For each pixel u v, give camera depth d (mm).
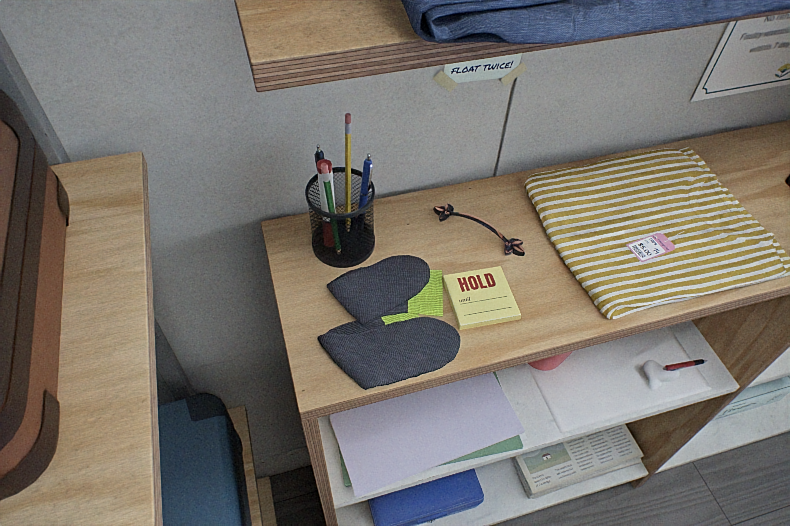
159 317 900
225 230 800
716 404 1114
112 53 574
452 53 389
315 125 710
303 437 1386
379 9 396
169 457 883
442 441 954
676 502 1460
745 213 807
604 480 1383
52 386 432
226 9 574
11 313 390
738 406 1446
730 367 1058
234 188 748
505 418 982
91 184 596
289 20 385
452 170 838
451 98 738
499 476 1384
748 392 1443
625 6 373
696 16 380
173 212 750
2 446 363
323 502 869
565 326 690
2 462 370
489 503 1344
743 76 858
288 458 1425
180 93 627
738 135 923
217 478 865
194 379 1061
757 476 1505
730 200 824
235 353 1035
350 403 632
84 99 602
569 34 360
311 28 379
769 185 851
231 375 1086
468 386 1017
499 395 1008
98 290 513
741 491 1480
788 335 919
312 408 618
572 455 1365
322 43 368
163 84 614
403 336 668
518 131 816
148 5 550
